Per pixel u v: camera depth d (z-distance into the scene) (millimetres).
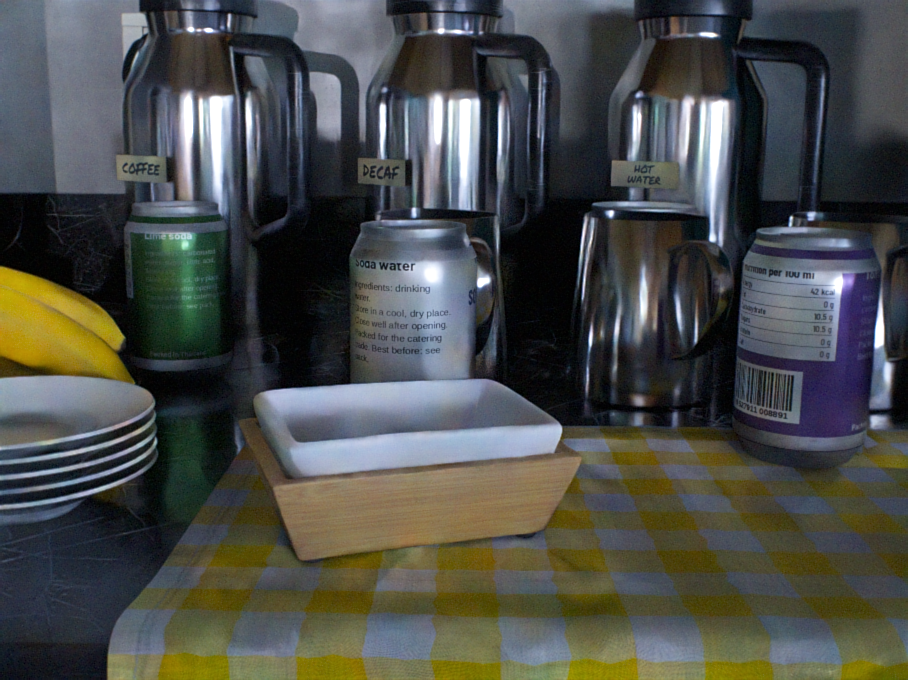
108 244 1010
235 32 843
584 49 991
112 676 342
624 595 381
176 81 815
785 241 512
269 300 881
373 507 403
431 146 810
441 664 342
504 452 419
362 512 402
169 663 342
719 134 817
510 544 430
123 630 348
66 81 1001
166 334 673
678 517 461
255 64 851
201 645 344
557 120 1004
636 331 634
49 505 428
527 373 731
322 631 349
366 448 399
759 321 522
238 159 836
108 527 446
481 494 416
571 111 1002
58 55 996
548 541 433
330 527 401
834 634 349
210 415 618
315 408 470
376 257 527
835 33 986
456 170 814
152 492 489
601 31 987
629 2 982
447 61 809
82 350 579
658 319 632
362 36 990
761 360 524
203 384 691
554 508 431
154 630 348
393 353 532
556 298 1016
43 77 1000
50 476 425
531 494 424
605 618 357
